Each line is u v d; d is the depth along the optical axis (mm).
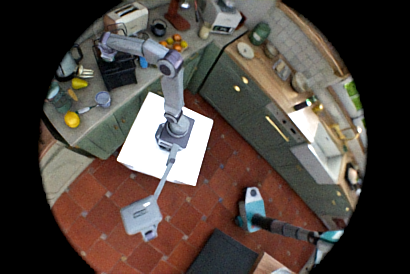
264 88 1360
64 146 862
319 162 1544
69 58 660
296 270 2129
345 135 1641
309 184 1979
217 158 2030
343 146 1762
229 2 1068
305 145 1524
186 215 1713
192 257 1623
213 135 2086
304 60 1455
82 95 781
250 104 1650
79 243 1234
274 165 2193
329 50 1160
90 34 839
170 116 664
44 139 653
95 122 783
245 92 1562
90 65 830
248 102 1647
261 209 1855
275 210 2206
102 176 1479
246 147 2256
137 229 321
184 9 1001
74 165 1134
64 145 867
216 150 2051
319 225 2546
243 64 1324
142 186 1608
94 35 874
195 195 1805
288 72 1591
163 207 1640
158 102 1059
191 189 1803
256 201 1853
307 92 1663
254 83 1414
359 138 1600
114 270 1296
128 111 1100
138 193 1577
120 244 1392
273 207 2204
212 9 1126
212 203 1862
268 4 1237
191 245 1653
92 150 1029
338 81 1427
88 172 1435
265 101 1488
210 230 1775
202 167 1919
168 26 1123
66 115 673
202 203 1815
